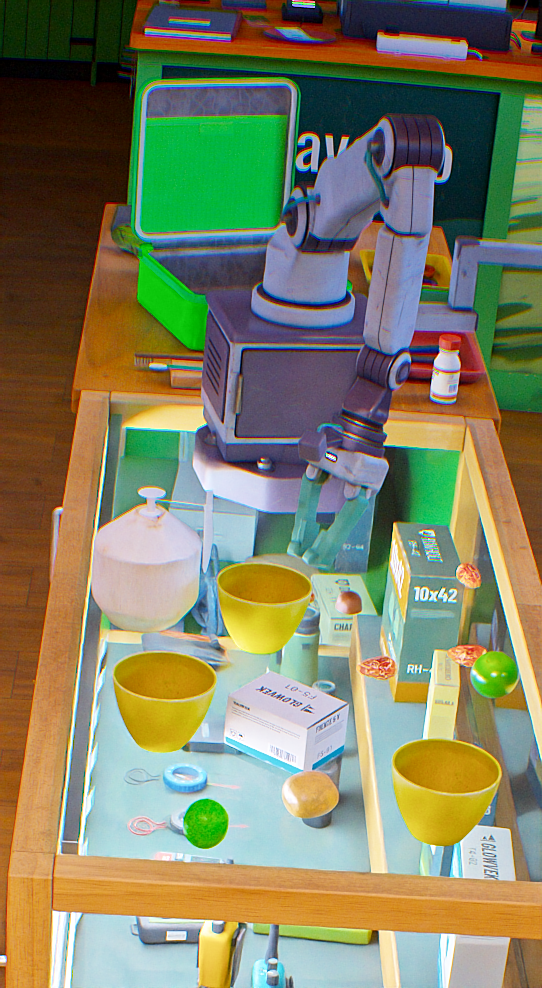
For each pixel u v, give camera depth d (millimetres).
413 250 2287
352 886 2005
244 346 2589
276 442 2666
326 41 5133
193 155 3240
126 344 3137
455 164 5313
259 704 2156
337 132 5258
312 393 2637
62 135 7652
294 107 3256
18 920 1997
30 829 2034
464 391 3098
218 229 3318
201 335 3115
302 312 2592
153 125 3190
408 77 5177
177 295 3127
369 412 2379
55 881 1977
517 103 5220
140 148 3191
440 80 5183
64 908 1993
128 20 8194
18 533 4753
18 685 4185
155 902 1993
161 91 3170
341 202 2407
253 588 2393
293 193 2525
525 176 5334
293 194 2524
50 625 2377
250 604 2304
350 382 2641
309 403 2644
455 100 5223
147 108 3175
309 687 2193
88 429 2853
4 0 8121
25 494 4930
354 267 3545
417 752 2094
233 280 3344
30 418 5316
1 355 5672
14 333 5822
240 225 3329
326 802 2073
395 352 2360
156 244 3270
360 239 3684
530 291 5499
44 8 8148
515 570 2606
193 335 3116
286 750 2152
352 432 2381
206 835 2007
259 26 5290
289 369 2614
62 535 2572
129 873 1988
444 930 2021
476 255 2682
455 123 5255
